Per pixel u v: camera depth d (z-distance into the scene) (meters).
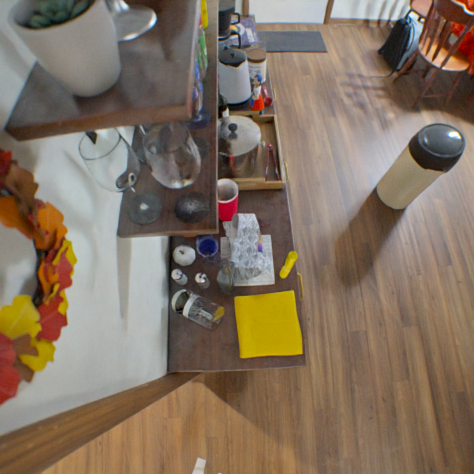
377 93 2.390
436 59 1.976
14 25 0.185
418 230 1.866
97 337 0.425
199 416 1.470
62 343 0.331
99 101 0.251
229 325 0.845
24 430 0.235
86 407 0.345
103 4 0.198
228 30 1.153
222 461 1.376
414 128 2.227
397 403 1.461
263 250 0.925
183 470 1.358
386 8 2.663
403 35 2.179
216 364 0.803
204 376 1.554
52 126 0.249
